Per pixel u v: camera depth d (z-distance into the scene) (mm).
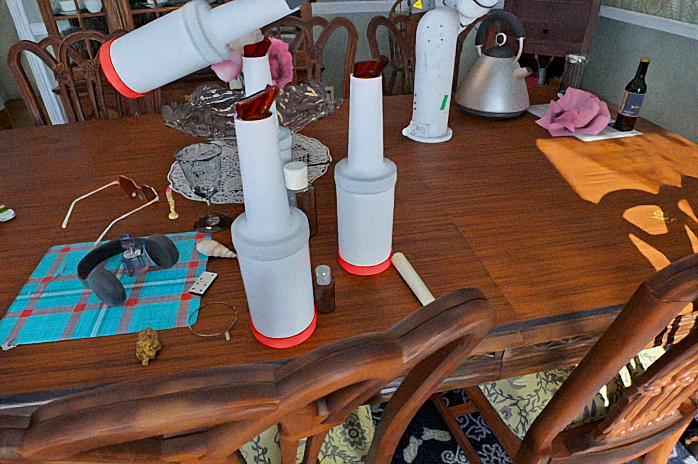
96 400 229
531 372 668
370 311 597
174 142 1125
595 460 763
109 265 688
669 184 896
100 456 261
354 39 1528
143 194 840
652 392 647
